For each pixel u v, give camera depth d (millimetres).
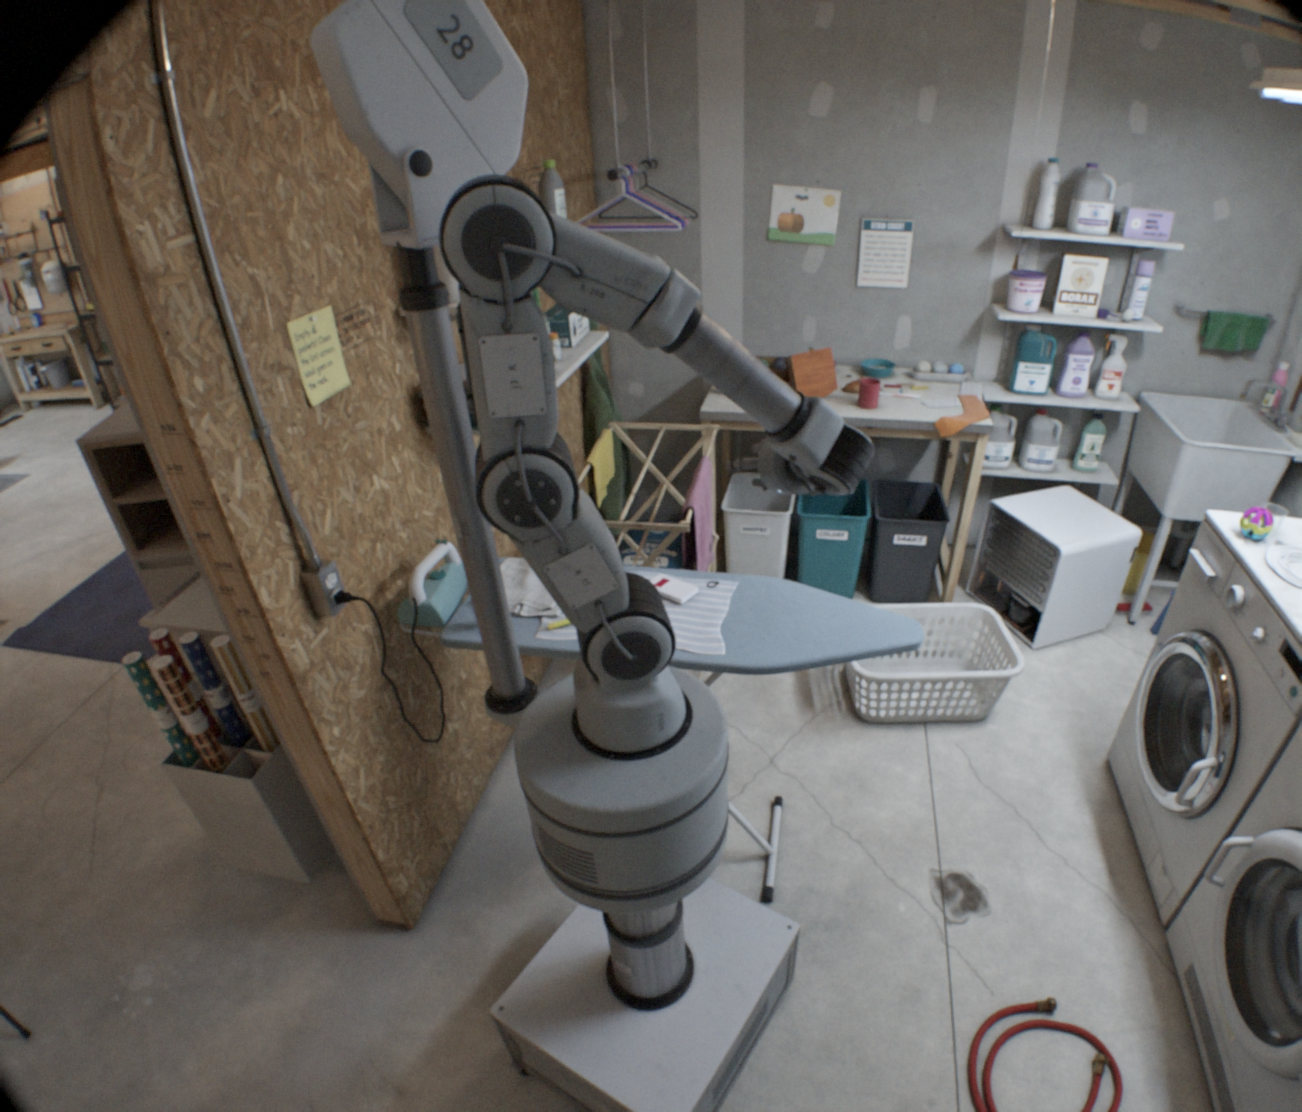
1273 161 2469
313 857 2006
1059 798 2367
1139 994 1809
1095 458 3168
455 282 1662
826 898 2093
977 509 3562
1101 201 2542
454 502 991
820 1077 1688
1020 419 3270
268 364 1295
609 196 2997
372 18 649
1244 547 1751
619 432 2663
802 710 2736
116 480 2038
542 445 840
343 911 2063
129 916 2014
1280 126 2388
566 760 1103
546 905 2087
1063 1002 1809
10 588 3564
